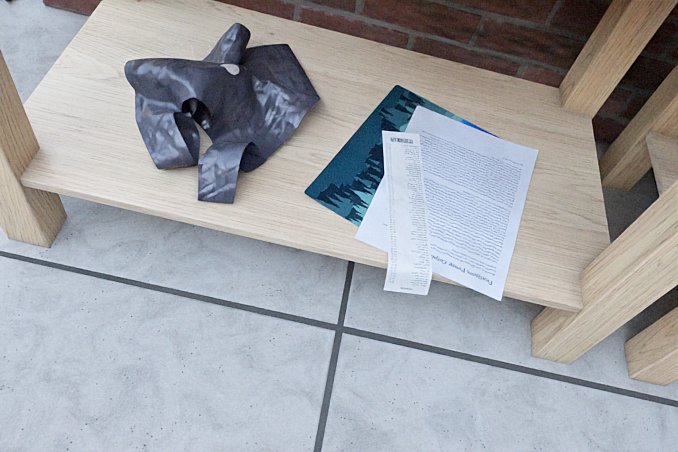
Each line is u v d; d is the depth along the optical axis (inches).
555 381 33.81
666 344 31.99
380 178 32.05
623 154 41.68
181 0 38.10
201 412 29.07
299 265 35.15
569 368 34.46
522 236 31.55
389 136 34.11
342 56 37.78
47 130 29.79
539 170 34.89
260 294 33.52
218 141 31.22
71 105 31.07
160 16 36.75
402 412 30.99
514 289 29.36
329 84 35.93
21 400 27.85
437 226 30.74
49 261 32.39
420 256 29.36
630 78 41.59
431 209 31.28
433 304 35.32
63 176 28.32
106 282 32.21
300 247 28.94
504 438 31.21
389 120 34.95
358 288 35.00
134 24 35.84
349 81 36.45
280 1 41.11
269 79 34.58
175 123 28.76
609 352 35.65
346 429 29.91
